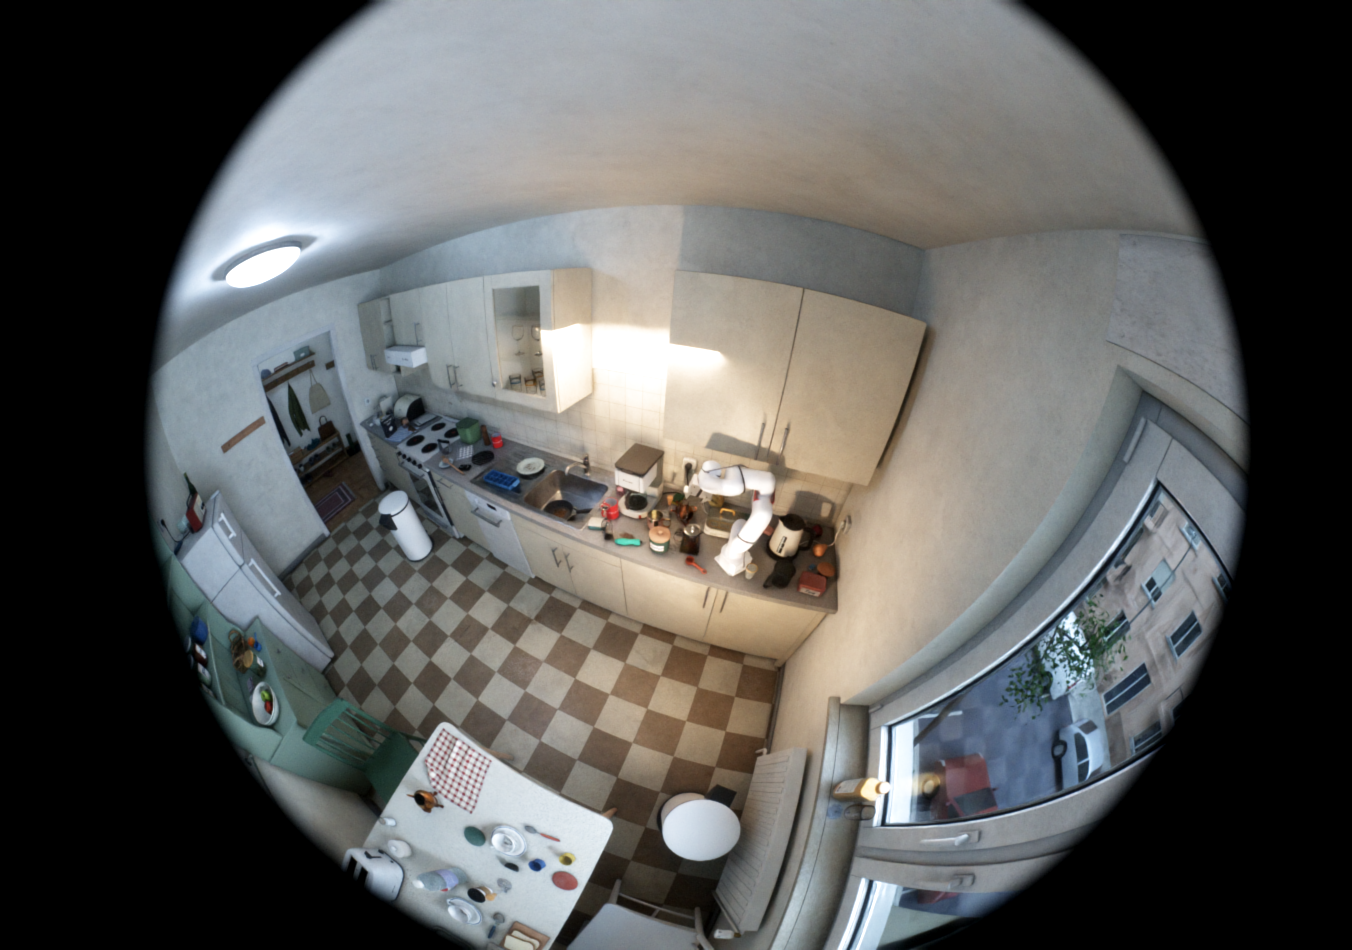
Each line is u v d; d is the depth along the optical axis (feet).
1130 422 0.589
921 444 3.039
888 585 2.936
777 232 3.718
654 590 5.297
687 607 5.297
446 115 0.677
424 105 0.490
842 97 0.751
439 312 4.672
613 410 5.937
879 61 0.405
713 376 3.922
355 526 6.524
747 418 4.070
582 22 0.331
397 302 4.914
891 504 3.508
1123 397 0.582
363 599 4.709
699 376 3.974
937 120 0.614
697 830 1.876
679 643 6.226
